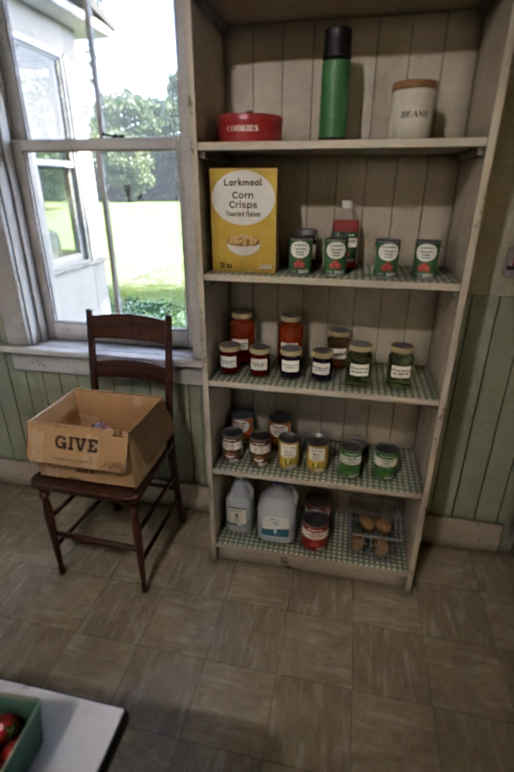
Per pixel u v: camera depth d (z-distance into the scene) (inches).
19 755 18.97
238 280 51.54
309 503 69.94
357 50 50.03
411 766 45.32
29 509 81.38
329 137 47.62
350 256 54.97
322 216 57.59
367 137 53.12
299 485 74.81
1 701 20.70
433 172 53.14
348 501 74.05
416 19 47.92
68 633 58.76
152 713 49.84
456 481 69.03
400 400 53.22
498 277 56.55
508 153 51.25
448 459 67.85
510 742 47.30
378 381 57.35
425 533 73.17
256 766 45.29
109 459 55.73
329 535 69.94
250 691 52.04
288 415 68.06
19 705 20.61
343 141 43.89
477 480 68.22
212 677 53.52
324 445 60.56
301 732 48.13
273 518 66.52
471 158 47.02
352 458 59.63
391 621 60.49
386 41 49.19
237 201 49.85
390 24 48.54
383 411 66.46
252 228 50.63
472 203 45.03
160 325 65.27
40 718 20.41
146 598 63.79
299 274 51.36
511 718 49.44
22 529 76.62
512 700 51.18
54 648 56.84
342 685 52.69
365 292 60.22
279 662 55.23
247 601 63.37
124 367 69.10
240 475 62.41
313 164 55.44
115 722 21.86
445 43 48.23
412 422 66.20
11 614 61.36
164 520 70.29
